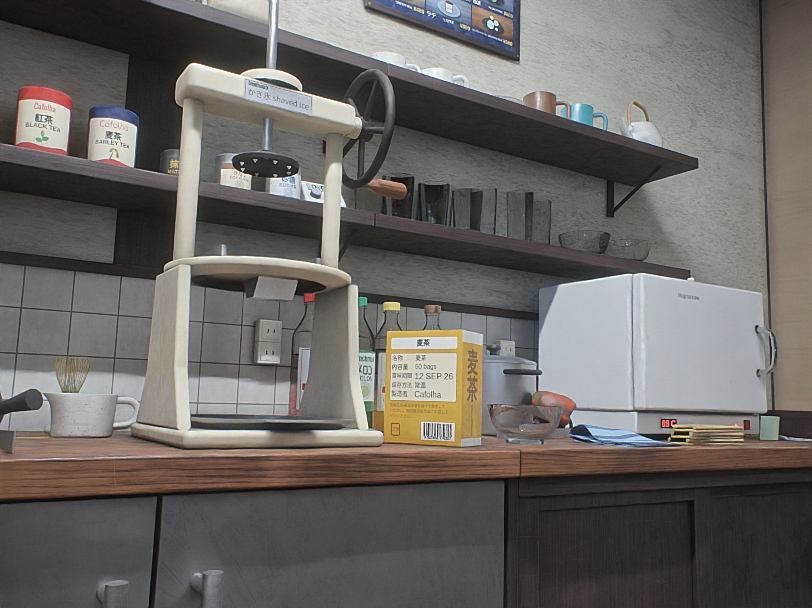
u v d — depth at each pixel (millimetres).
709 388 1574
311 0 1583
